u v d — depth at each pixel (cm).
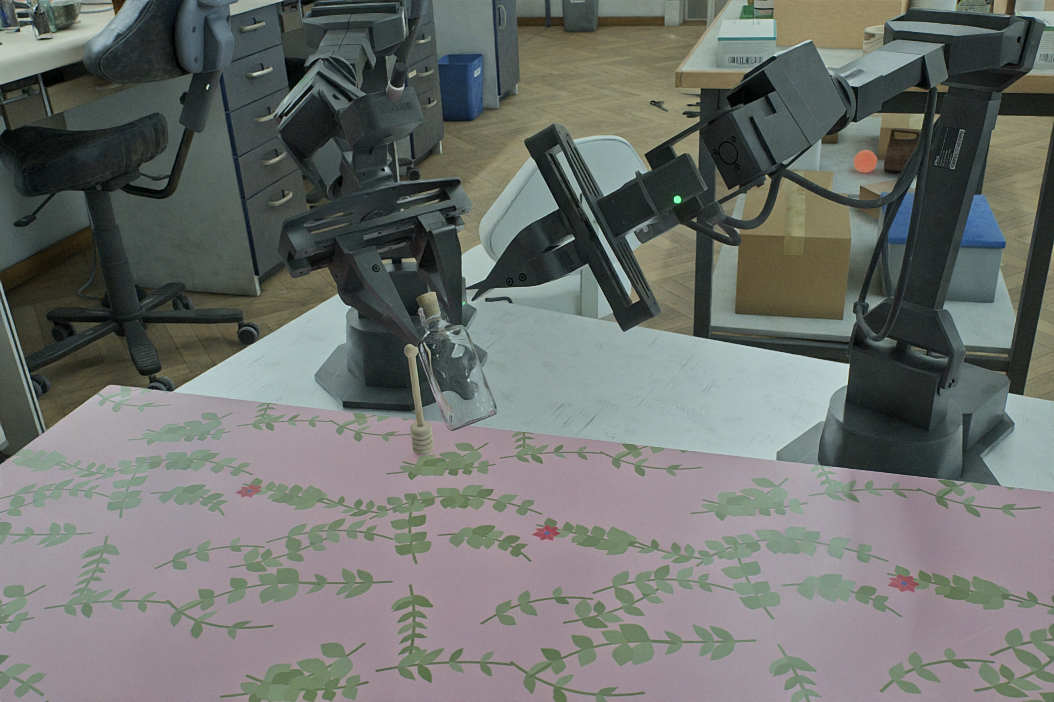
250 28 311.8
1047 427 109.2
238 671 70.2
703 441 109.9
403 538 83.0
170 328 319.8
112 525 86.5
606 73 641.8
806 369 123.5
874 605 73.3
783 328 252.2
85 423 102.7
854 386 98.8
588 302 204.6
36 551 83.7
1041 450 105.3
